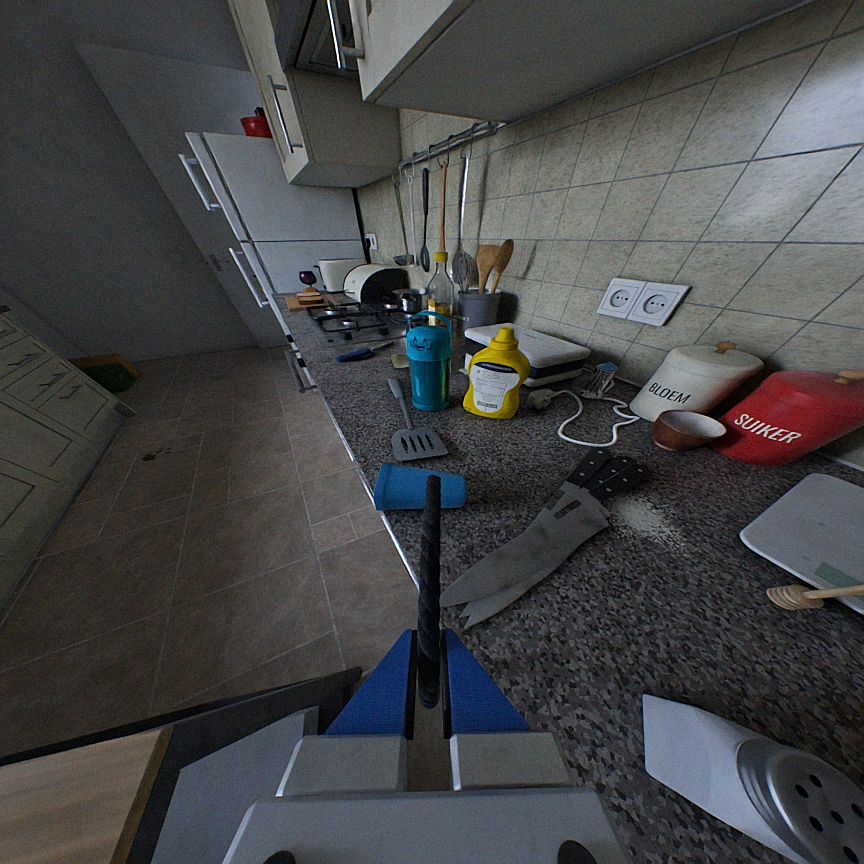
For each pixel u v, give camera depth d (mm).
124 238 2183
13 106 1635
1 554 957
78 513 1268
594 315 602
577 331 653
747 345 418
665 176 417
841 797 110
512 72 398
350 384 601
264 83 948
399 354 693
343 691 679
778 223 348
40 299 2241
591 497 319
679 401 423
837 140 294
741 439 374
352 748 63
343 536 1158
